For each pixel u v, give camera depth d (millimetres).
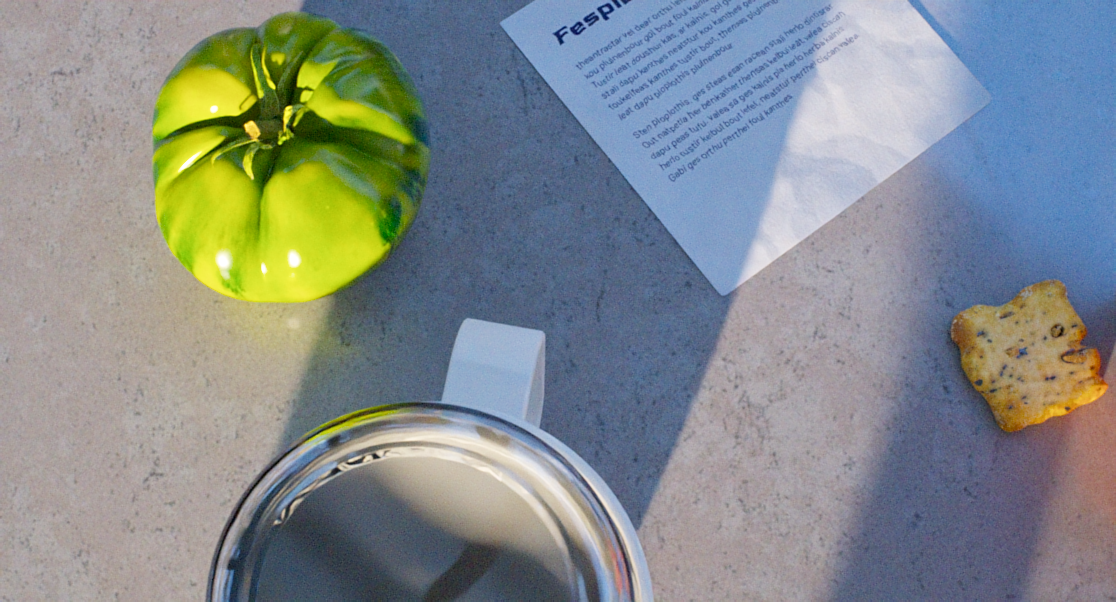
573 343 462
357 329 464
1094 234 470
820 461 450
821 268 467
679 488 448
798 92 484
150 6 498
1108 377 456
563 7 494
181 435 455
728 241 470
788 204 473
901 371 458
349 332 464
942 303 464
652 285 467
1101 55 488
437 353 461
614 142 480
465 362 366
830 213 472
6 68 492
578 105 484
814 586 439
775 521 445
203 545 445
